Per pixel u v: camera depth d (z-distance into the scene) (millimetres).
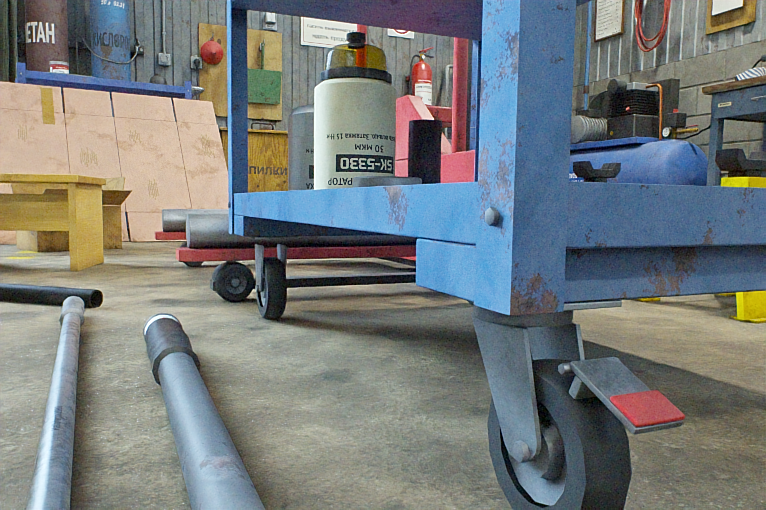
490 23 309
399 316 1040
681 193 341
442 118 1625
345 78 769
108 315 1013
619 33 4800
